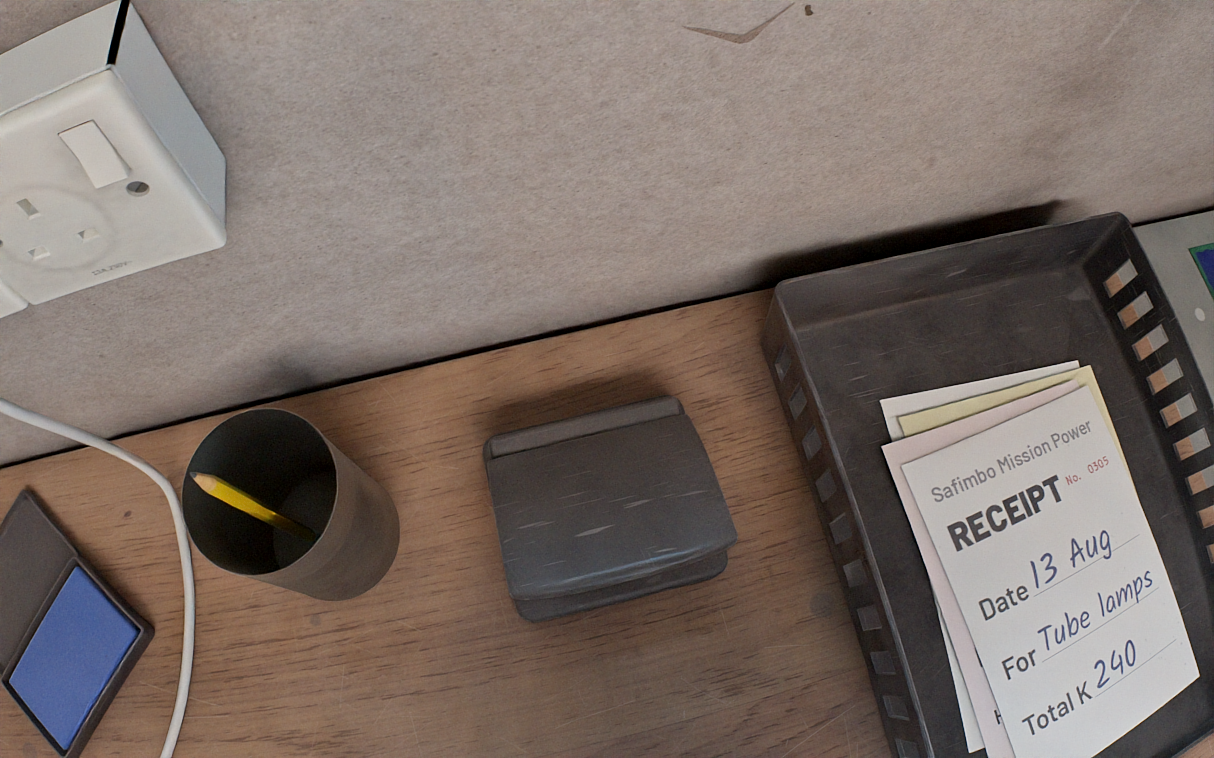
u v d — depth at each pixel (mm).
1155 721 360
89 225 210
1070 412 431
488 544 413
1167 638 376
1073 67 330
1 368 333
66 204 198
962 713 371
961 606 390
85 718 355
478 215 344
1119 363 450
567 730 375
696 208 380
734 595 402
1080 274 475
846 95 320
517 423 439
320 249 333
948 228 471
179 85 219
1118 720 360
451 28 240
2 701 363
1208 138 429
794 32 276
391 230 334
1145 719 361
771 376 451
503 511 359
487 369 452
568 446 390
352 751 369
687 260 430
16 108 167
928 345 454
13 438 405
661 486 360
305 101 252
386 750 369
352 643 391
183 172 215
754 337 460
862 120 341
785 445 435
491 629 395
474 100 277
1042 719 364
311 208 306
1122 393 442
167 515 416
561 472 373
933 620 392
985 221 475
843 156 366
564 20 247
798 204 399
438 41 244
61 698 356
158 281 316
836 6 266
